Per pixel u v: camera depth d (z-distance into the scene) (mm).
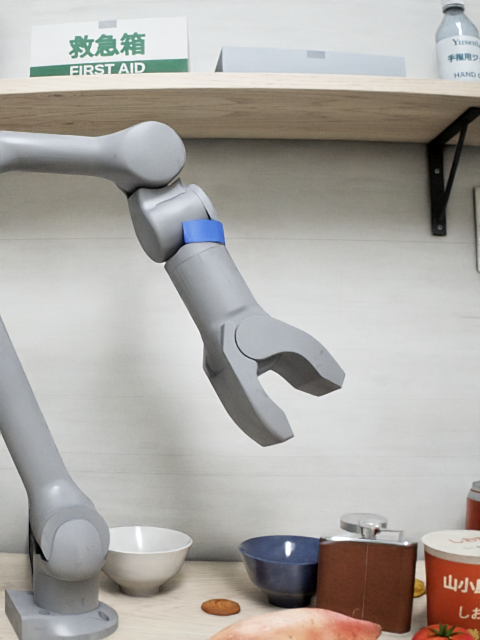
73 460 922
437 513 861
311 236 890
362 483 875
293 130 856
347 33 889
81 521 615
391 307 875
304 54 749
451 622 546
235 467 896
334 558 636
